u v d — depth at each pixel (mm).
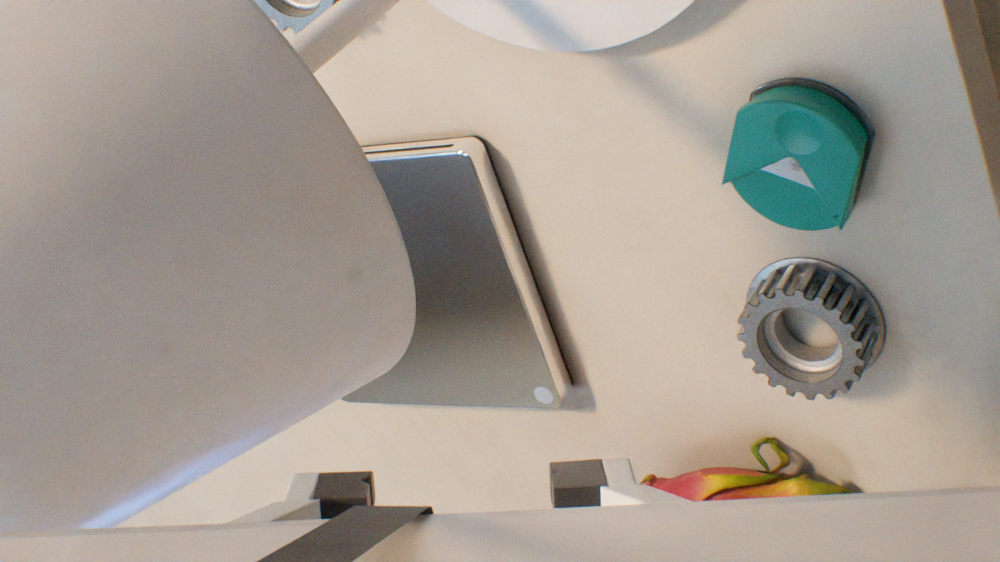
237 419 376
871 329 650
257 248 347
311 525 232
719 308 694
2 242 323
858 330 647
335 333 376
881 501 232
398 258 373
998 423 656
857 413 689
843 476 713
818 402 696
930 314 642
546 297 740
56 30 326
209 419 368
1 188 323
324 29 567
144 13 329
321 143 346
